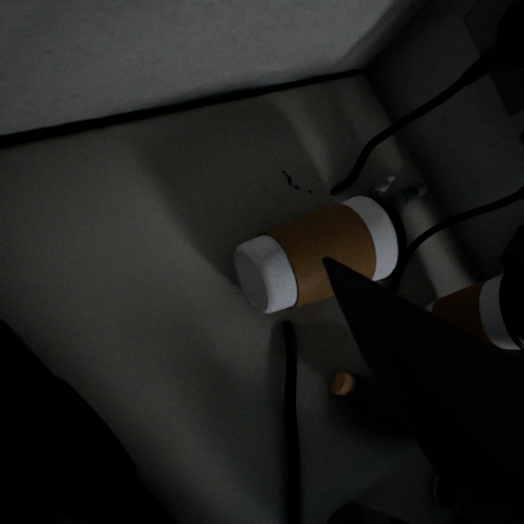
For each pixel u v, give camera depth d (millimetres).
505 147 350
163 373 186
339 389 229
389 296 57
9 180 162
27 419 59
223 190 230
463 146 372
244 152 247
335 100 321
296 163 275
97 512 142
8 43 128
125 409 172
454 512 307
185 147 220
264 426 215
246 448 205
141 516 149
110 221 185
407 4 289
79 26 138
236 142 244
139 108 210
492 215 397
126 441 170
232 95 260
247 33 203
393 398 64
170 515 162
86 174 182
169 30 167
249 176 245
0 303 152
